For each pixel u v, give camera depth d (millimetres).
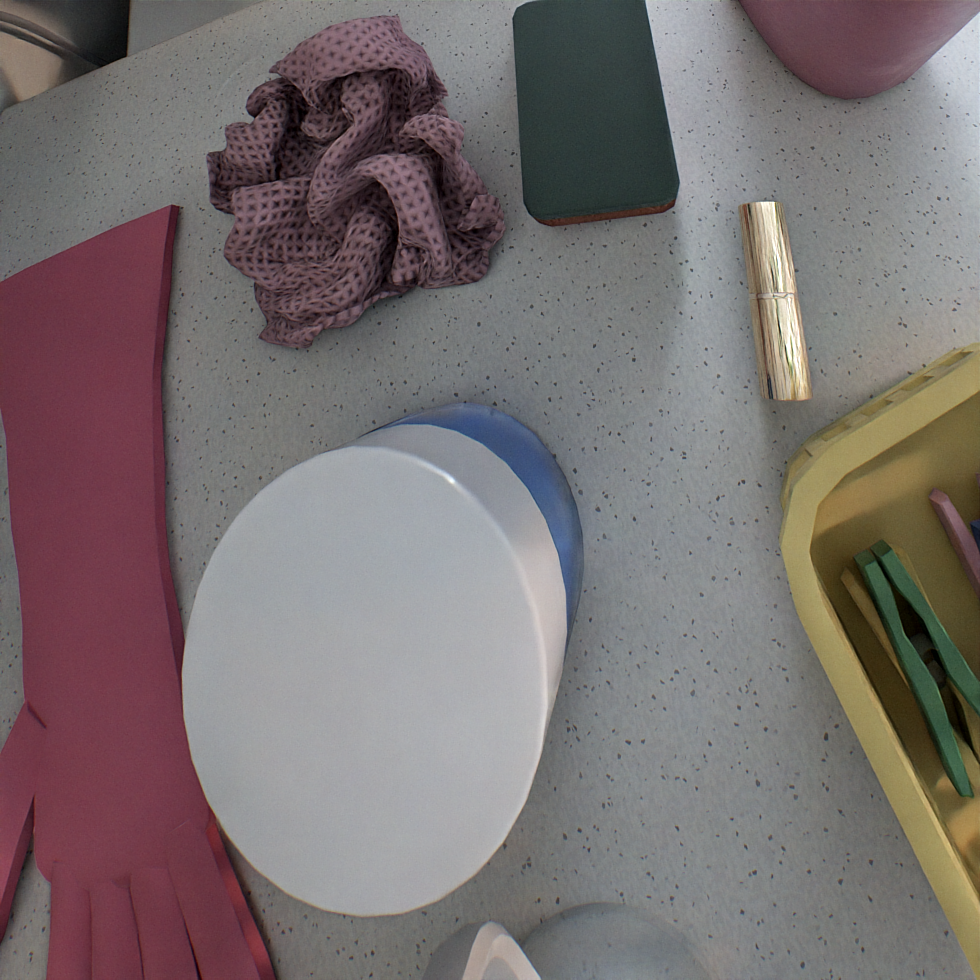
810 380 211
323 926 157
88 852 162
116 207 301
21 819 169
